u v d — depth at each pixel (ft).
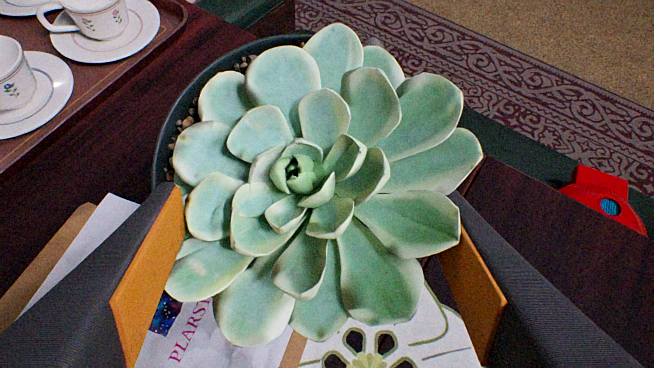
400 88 0.381
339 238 0.390
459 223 0.312
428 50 4.480
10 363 0.194
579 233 1.267
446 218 0.324
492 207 1.299
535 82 4.315
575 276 1.197
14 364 0.194
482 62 4.426
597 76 4.432
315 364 1.046
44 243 1.173
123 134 1.372
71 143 1.345
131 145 1.351
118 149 1.341
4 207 1.222
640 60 4.591
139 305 0.271
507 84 4.282
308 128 0.396
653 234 1.932
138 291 0.269
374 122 0.372
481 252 0.291
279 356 1.037
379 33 4.578
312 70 0.396
